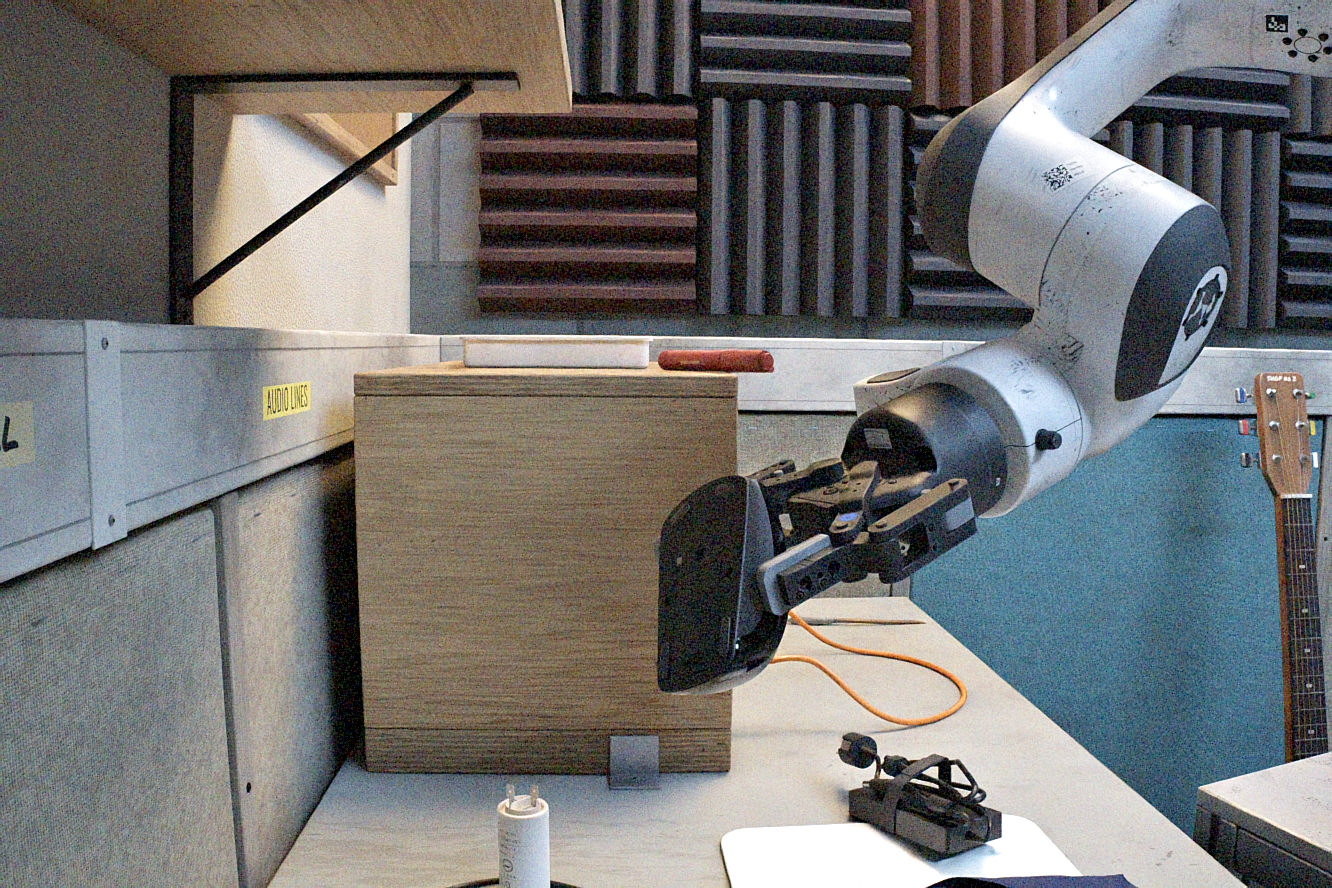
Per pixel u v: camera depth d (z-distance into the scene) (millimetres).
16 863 366
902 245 1443
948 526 438
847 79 1368
